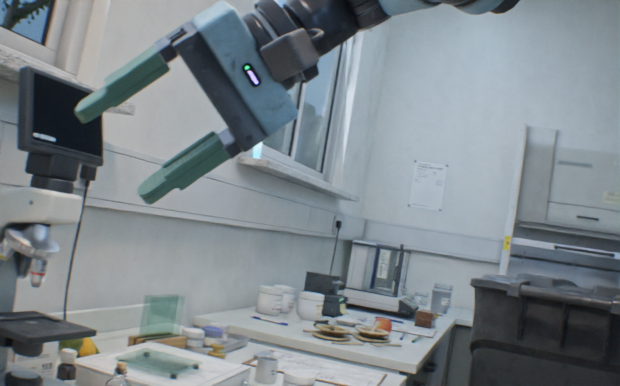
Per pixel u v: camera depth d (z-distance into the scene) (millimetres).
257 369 1380
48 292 1417
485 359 1925
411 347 2174
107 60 1513
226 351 1622
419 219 4163
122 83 444
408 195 4200
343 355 1942
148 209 1703
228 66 452
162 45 445
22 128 799
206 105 2029
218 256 2267
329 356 1962
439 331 2712
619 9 3911
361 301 3100
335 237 3553
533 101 4023
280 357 1654
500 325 1906
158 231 1855
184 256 2027
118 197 1563
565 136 3392
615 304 1638
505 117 4067
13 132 1189
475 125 4118
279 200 2641
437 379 3272
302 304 2440
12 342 852
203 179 1982
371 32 3880
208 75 451
